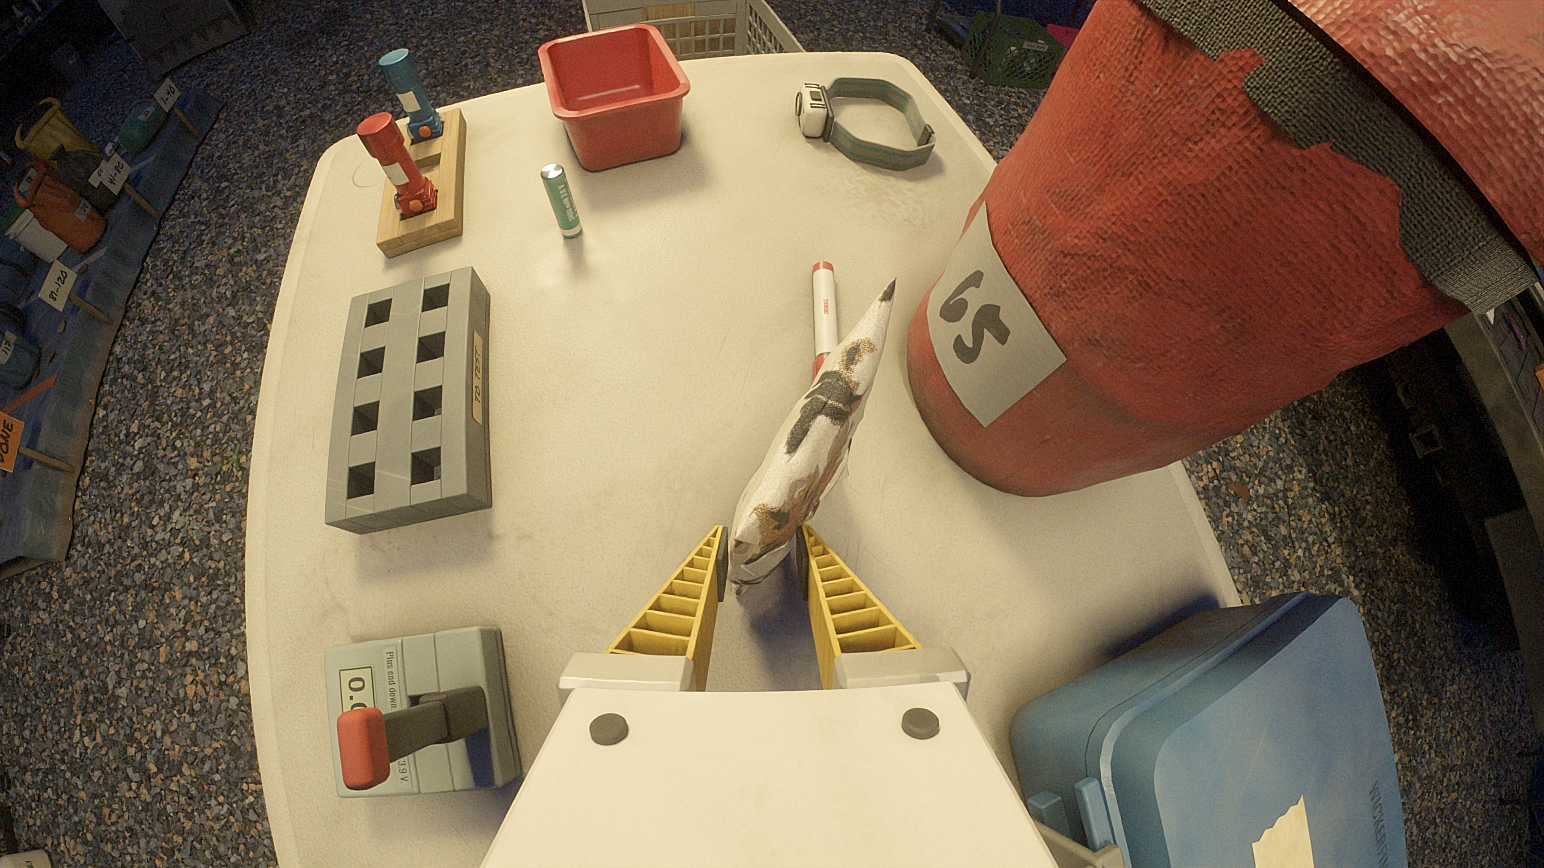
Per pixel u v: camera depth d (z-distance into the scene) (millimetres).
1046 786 220
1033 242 192
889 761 63
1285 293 114
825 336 339
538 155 409
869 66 522
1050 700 249
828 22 1963
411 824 212
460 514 284
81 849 476
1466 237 63
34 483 685
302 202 1292
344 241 356
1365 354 120
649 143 395
